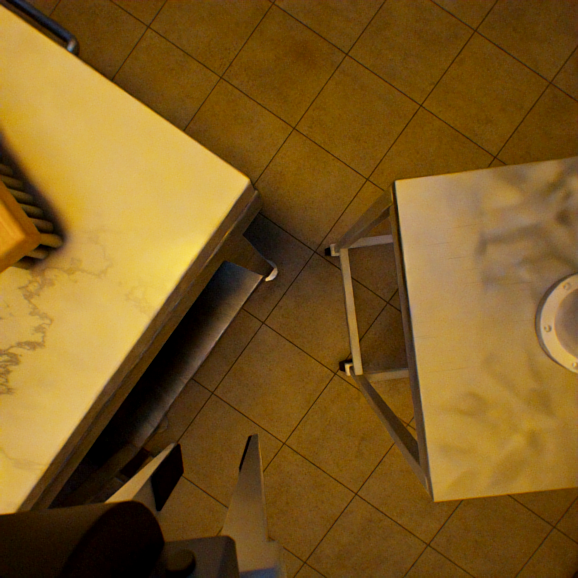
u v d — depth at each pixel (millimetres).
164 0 1118
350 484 1142
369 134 1114
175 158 231
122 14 1122
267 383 1140
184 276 235
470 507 1135
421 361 411
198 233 232
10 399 237
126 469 1157
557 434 410
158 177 231
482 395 411
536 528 1131
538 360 408
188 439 1150
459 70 1103
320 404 1138
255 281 933
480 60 1100
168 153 231
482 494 413
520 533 1133
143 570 67
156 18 1120
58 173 233
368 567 1147
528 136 1103
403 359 1128
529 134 1102
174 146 231
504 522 1133
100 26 1125
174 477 169
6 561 50
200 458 1151
